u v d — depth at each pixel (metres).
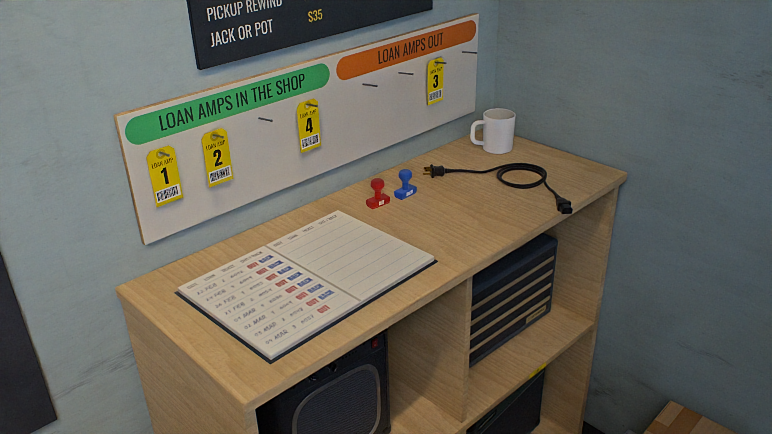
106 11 1.163
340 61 1.527
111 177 1.268
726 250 1.632
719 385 1.774
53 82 1.143
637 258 1.818
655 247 1.767
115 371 1.416
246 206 1.503
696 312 1.747
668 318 1.814
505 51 1.890
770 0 1.380
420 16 1.668
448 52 1.759
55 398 1.343
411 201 1.615
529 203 1.593
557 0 1.721
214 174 1.385
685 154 1.621
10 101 1.108
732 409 1.771
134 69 1.229
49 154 1.178
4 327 1.210
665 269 1.768
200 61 1.295
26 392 1.280
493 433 1.931
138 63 1.231
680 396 1.873
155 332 1.274
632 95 1.666
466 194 1.638
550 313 1.969
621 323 1.930
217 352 1.172
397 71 1.658
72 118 1.184
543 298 1.914
